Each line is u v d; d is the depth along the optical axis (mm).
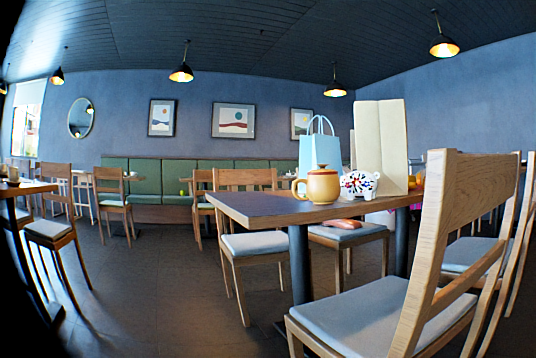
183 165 3650
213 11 2337
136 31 2238
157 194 3316
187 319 1001
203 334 895
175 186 3512
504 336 637
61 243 581
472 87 3364
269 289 1619
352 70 4511
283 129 4758
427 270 268
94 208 2657
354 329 486
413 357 361
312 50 3650
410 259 2128
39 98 1776
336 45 3507
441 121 3884
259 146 4486
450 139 3736
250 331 1026
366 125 894
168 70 3652
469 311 492
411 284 284
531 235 1895
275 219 574
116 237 2107
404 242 1265
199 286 1496
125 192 2987
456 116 3638
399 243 1270
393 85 4780
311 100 5124
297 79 4906
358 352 386
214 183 1491
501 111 2955
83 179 2480
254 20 2680
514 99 2753
